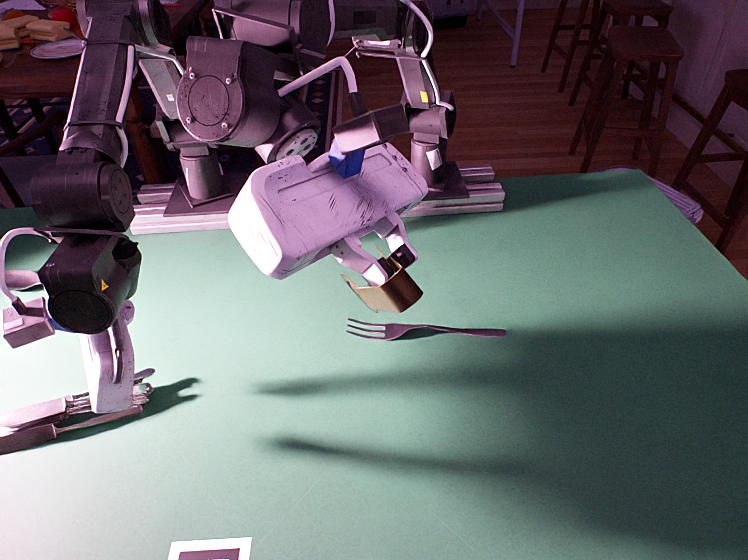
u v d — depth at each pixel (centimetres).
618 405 67.6
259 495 59.4
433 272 88.8
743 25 243.8
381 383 71.1
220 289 86.6
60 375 73.4
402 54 77.0
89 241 52.6
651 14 264.2
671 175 265.1
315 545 55.1
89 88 55.8
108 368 53.6
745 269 208.1
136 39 62.8
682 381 70.3
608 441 63.7
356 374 72.4
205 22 292.5
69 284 47.7
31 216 104.8
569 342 76.1
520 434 64.7
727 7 248.8
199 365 74.2
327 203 42.3
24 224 102.6
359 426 66.0
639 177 111.3
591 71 380.3
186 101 39.4
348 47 435.1
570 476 60.4
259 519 57.3
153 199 103.2
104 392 54.4
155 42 65.8
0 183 152.2
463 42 438.7
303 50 42.0
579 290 84.5
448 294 84.5
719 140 266.1
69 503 59.2
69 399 67.3
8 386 72.1
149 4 63.2
